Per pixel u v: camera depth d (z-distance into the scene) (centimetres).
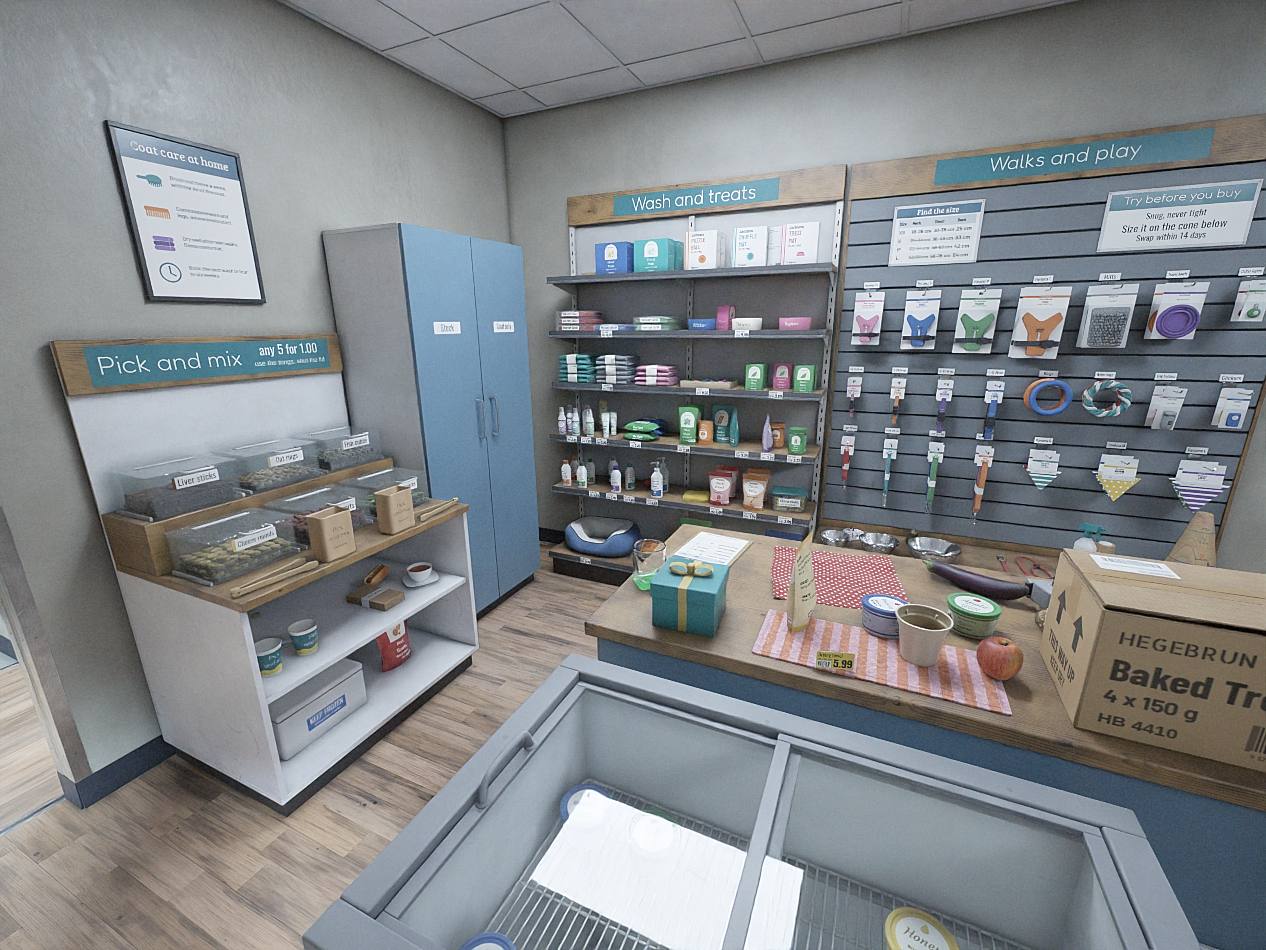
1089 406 228.9
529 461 305.6
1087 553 95.5
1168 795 79.3
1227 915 79.9
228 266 198.1
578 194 315.3
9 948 137.9
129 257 173.4
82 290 164.2
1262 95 197.2
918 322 246.6
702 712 95.7
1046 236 229.4
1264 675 73.0
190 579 162.8
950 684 93.9
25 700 229.3
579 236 316.8
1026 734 83.5
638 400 326.7
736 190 272.1
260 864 158.3
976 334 244.1
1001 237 235.8
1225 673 74.7
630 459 339.1
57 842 166.0
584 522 342.6
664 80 276.8
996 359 247.3
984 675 96.2
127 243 172.6
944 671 97.3
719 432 291.9
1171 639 76.3
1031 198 228.4
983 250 239.5
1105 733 82.7
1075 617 88.2
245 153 200.5
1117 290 216.4
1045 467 241.1
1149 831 81.5
